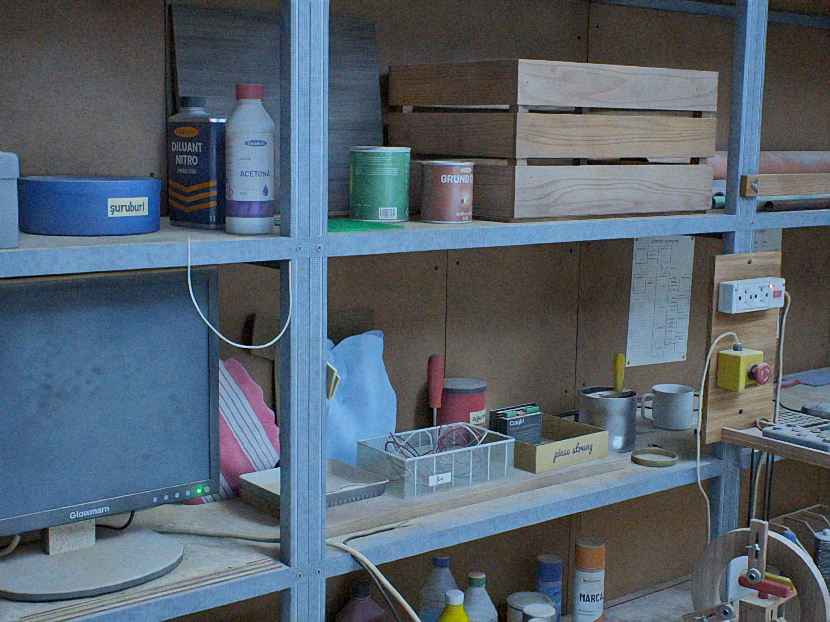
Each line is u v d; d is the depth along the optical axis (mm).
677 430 2506
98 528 1799
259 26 2004
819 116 3047
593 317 2623
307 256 1638
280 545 1705
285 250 1615
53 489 1568
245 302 2074
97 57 1854
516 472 2105
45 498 1563
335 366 2123
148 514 1867
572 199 2005
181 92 1914
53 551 1640
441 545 1860
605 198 2054
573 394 2616
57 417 1556
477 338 2420
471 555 2487
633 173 2090
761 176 2218
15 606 1504
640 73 2068
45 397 1546
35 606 1503
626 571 2805
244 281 2067
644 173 2107
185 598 1588
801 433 2142
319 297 1660
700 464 2249
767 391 2321
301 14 1584
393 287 2270
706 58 2746
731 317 2221
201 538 1757
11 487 1532
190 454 1692
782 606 2188
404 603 1792
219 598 1621
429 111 2269
